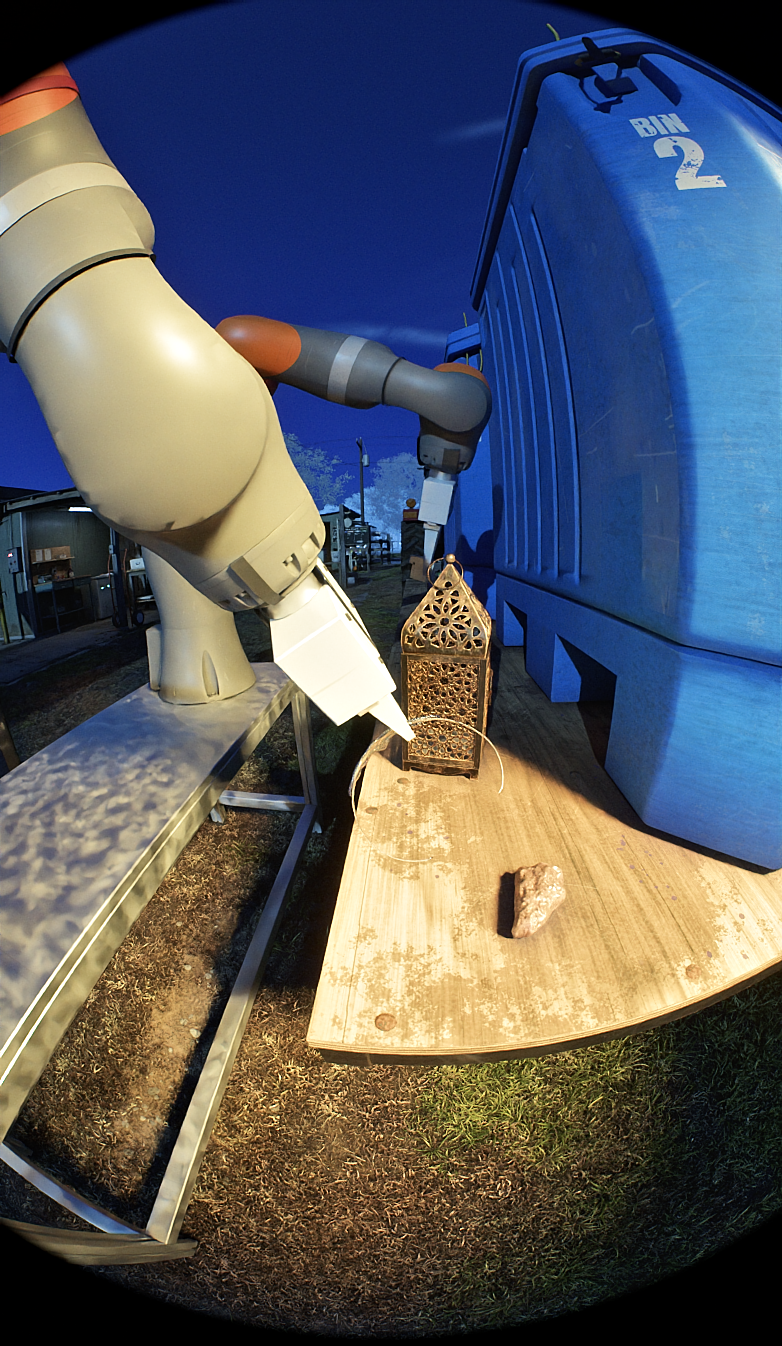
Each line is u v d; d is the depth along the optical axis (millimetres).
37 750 1596
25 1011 131
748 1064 231
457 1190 200
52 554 5291
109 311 92
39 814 377
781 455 178
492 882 330
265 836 1175
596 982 205
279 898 782
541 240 367
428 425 597
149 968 637
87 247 73
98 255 76
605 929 253
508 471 880
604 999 188
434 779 512
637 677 387
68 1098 234
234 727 670
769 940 172
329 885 970
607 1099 315
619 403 332
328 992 223
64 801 416
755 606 233
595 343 340
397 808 455
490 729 646
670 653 321
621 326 274
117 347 101
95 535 6431
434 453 622
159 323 106
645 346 249
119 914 289
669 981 183
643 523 339
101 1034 420
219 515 191
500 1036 179
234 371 136
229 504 176
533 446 665
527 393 640
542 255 382
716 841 287
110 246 79
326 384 559
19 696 2318
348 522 8689
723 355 181
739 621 247
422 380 514
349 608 322
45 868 292
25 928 209
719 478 229
